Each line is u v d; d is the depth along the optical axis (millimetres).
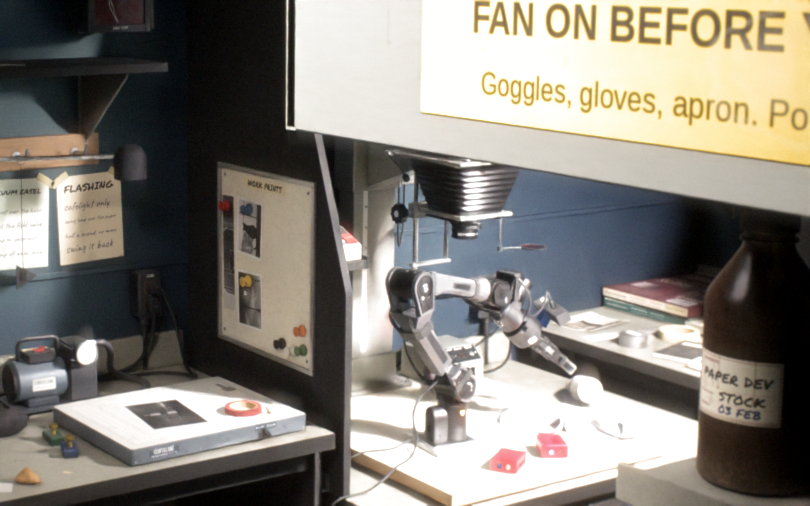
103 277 3305
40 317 3235
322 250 2947
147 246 3355
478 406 3454
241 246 3198
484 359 3932
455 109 822
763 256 1130
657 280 4228
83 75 3198
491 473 3003
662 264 4283
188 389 3096
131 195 3315
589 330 3880
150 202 3344
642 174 711
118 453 2755
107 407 2970
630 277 4218
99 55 3226
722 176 670
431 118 842
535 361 3967
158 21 3292
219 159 3255
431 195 3219
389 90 872
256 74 3099
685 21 680
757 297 1118
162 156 3344
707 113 674
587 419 3316
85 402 3004
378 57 879
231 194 3216
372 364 3569
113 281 3320
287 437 2898
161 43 3304
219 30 3210
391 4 864
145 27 3071
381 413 3400
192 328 3420
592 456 3107
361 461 3133
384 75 875
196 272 3383
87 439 2857
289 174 3025
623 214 4168
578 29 738
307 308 3002
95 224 3275
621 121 719
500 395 3542
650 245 4245
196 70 3307
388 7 867
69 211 3237
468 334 3915
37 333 3236
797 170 636
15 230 3174
